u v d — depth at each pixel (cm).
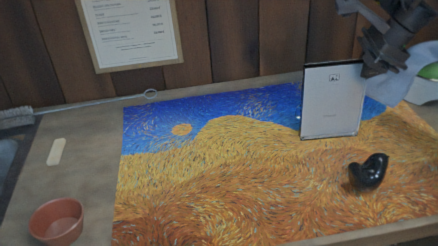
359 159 79.1
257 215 69.1
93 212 73.0
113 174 81.4
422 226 64.9
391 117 90.4
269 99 101.2
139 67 104.4
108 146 89.7
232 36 104.3
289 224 66.9
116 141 91.1
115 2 93.8
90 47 99.2
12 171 84.6
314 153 81.9
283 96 101.9
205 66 108.2
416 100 93.6
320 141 85.0
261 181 76.1
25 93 104.5
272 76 111.7
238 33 104.1
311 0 102.1
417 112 91.4
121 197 75.5
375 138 84.4
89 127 96.9
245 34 104.6
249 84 108.9
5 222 72.5
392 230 64.4
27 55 98.7
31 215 67.5
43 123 100.1
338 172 76.6
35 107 107.3
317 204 70.2
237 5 99.7
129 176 80.4
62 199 70.5
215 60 107.6
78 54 100.7
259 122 92.8
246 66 110.2
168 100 104.8
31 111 98.2
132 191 76.6
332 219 67.1
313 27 106.6
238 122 93.5
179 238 66.2
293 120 92.4
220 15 100.5
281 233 65.5
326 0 102.7
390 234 64.6
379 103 95.6
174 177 79.0
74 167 84.4
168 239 66.3
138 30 98.6
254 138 87.7
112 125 96.9
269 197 72.4
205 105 101.2
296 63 112.3
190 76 109.3
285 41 107.7
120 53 101.3
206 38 103.6
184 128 93.1
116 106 104.4
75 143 91.7
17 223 72.1
